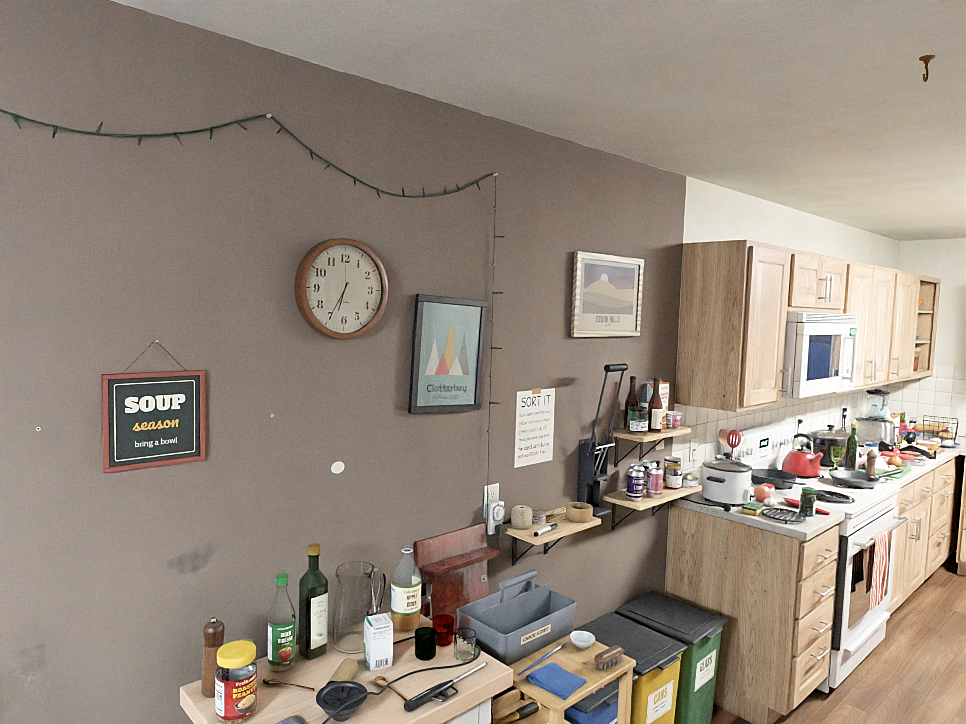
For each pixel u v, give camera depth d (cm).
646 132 230.8
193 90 152.8
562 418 254.4
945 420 510.0
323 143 176.4
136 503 151.2
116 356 146.0
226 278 161.4
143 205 147.4
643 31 147.7
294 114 170.2
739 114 206.8
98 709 149.0
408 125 194.8
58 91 134.9
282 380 173.6
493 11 139.9
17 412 134.3
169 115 149.7
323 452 183.6
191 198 154.3
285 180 169.9
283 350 173.1
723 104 197.4
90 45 138.1
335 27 150.4
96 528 145.9
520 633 183.5
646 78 177.4
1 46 128.0
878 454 425.9
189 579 160.8
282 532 176.9
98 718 149.2
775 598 278.2
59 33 134.3
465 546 220.2
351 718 144.8
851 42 150.3
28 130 132.0
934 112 199.1
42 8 132.0
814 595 283.2
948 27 141.1
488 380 225.5
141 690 155.1
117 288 145.1
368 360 191.5
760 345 295.5
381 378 195.1
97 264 142.1
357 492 192.4
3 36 128.1
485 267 220.5
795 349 313.2
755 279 286.8
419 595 185.9
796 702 278.3
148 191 147.9
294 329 174.8
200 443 159.1
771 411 386.3
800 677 281.2
